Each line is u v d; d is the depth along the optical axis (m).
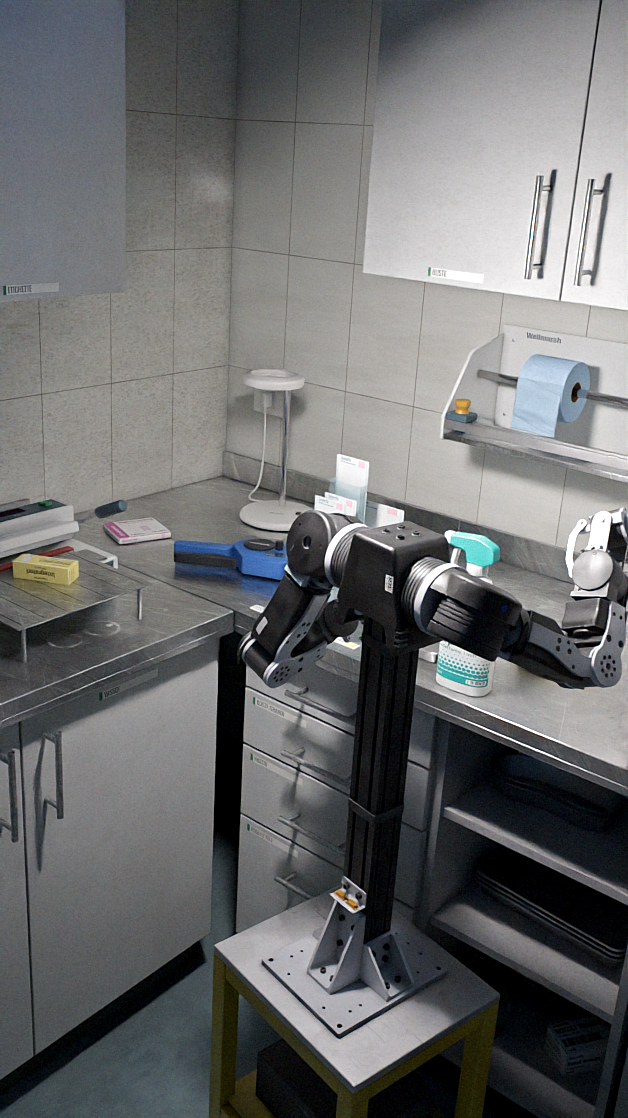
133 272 2.500
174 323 2.643
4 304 2.255
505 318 2.286
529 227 1.860
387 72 1.964
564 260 1.836
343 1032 1.648
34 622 1.811
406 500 2.567
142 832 2.101
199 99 2.515
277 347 2.710
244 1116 1.887
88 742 1.917
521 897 2.022
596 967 1.932
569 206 1.806
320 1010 1.684
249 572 2.245
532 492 2.345
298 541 1.643
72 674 1.797
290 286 2.636
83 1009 2.106
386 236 2.049
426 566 1.473
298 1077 1.848
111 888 2.074
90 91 1.904
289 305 2.653
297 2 2.428
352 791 1.678
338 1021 1.665
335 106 2.430
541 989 2.188
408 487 2.554
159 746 2.071
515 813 1.949
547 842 1.871
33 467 2.427
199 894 2.306
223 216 2.674
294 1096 1.822
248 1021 2.291
